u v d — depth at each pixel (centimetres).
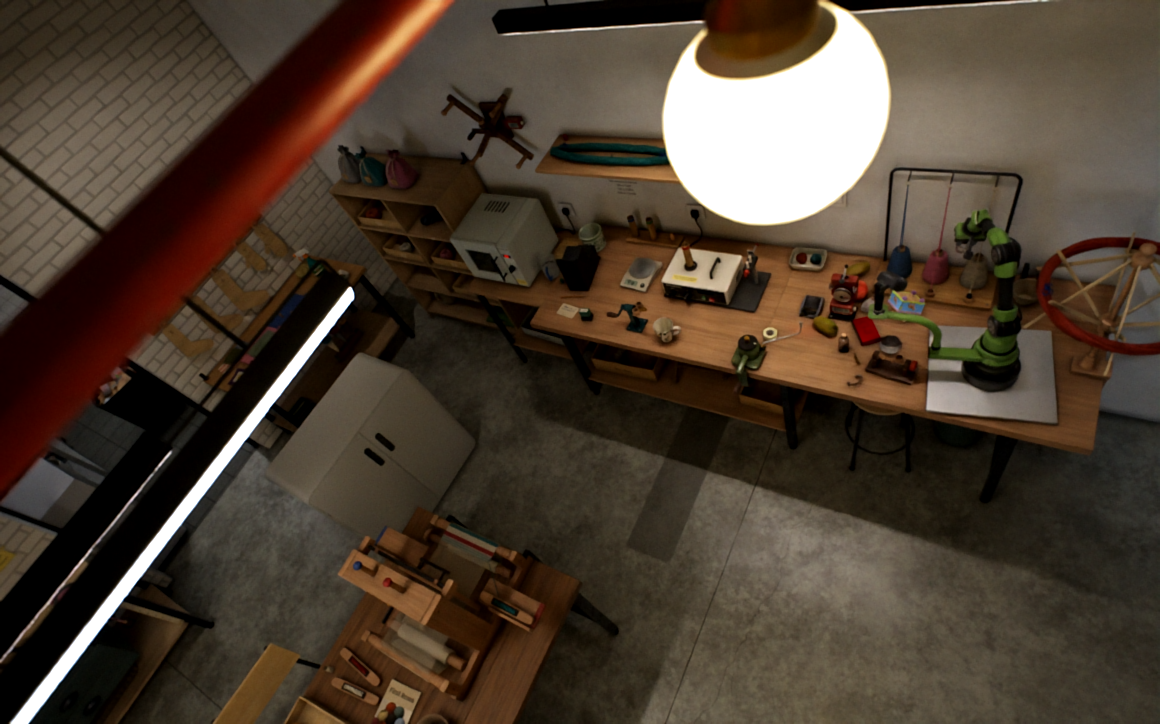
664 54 243.0
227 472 459.2
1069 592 258.9
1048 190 218.3
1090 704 237.7
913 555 285.0
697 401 342.9
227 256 403.4
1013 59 189.9
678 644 295.8
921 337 249.7
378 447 331.9
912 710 253.9
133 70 340.0
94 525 138.1
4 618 127.9
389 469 342.4
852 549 294.6
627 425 372.0
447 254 397.6
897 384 242.0
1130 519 266.2
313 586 379.8
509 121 308.1
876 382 245.2
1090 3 170.4
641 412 374.0
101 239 31.6
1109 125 192.8
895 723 253.3
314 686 262.7
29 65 304.4
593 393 393.1
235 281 411.5
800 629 283.0
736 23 50.8
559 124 300.2
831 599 285.7
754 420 325.7
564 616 246.7
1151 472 273.3
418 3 41.8
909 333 252.3
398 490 352.2
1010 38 185.7
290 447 326.8
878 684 262.3
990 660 254.8
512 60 280.5
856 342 257.6
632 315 291.9
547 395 403.9
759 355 266.6
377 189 369.0
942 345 243.2
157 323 33.4
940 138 220.6
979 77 198.4
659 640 299.5
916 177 237.3
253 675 268.1
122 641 353.2
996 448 282.0
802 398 324.0
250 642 372.0
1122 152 197.5
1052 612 257.0
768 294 285.4
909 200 247.0
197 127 372.6
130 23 334.8
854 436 324.4
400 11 40.9
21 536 342.5
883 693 260.0
